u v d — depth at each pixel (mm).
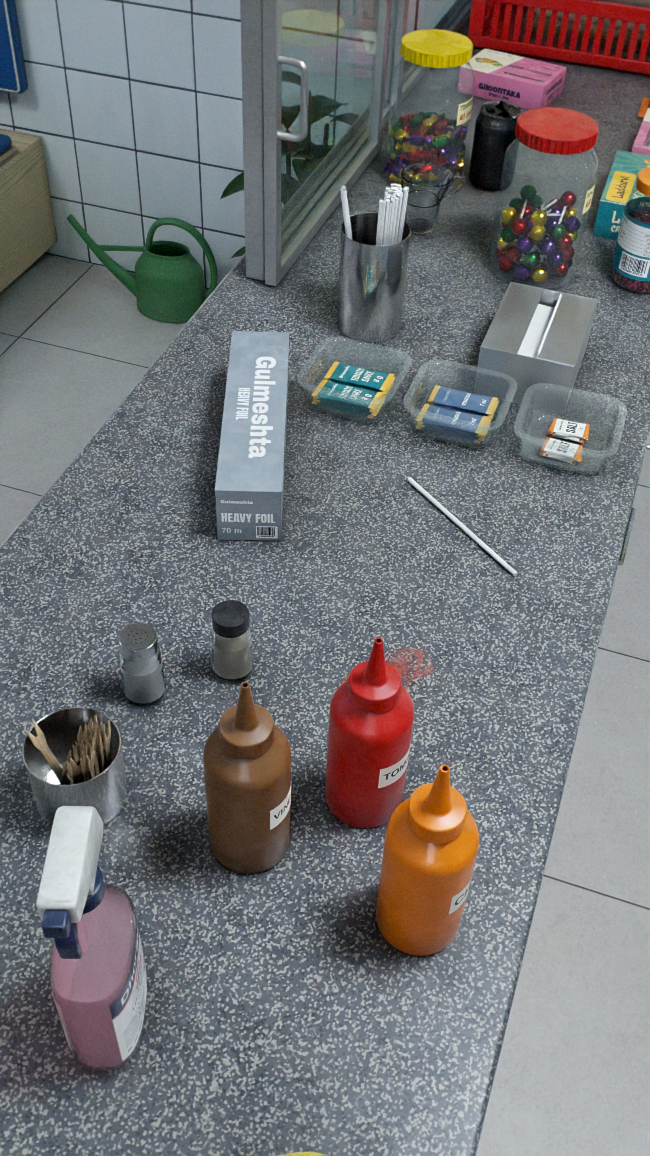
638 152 1955
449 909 873
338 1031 875
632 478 1376
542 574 1249
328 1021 880
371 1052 864
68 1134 814
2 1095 832
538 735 1088
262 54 1451
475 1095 844
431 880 834
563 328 1476
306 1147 813
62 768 1040
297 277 1693
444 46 1773
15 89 3165
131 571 1231
